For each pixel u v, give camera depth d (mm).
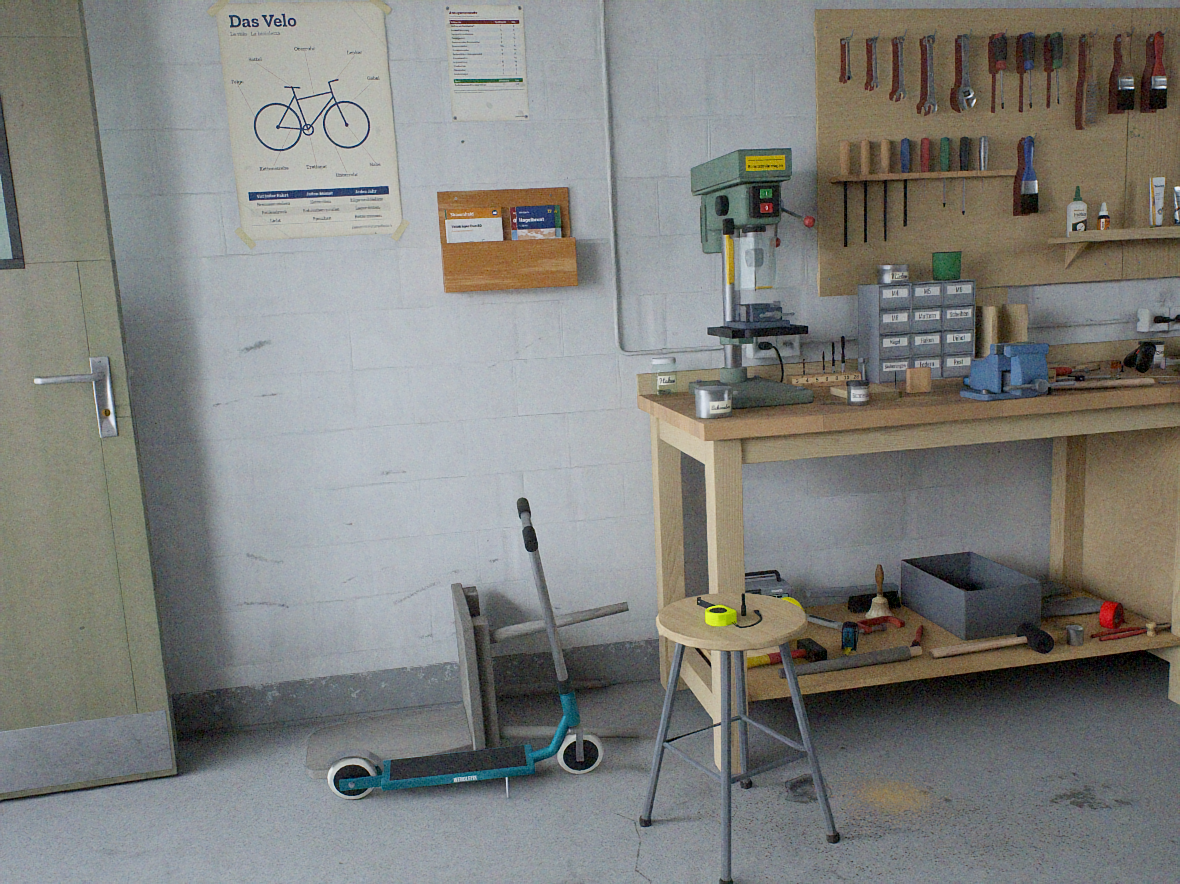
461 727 2761
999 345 2421
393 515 2874
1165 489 2834
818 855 2139
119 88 2574
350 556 2869
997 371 2442
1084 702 2797
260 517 2804
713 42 2836
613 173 2841
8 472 2423
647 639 3079
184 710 2849
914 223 3005
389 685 2949
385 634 2923
